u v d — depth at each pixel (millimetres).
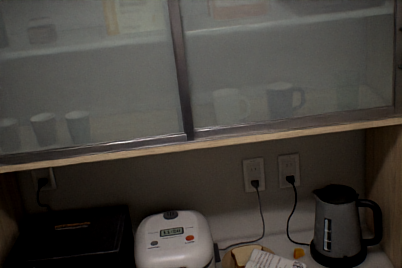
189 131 1361
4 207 1576
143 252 1480
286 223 1827
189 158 1719
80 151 1363
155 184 1745
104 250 1472
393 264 1605
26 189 1725
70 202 1751
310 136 1717
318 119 1386
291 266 1537
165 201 1770
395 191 1514
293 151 1732
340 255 1615
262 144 1717
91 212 1684
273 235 1832
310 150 1734
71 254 1472
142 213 1781
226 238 1834
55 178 1717
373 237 1626
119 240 1513
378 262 1632
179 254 1452
